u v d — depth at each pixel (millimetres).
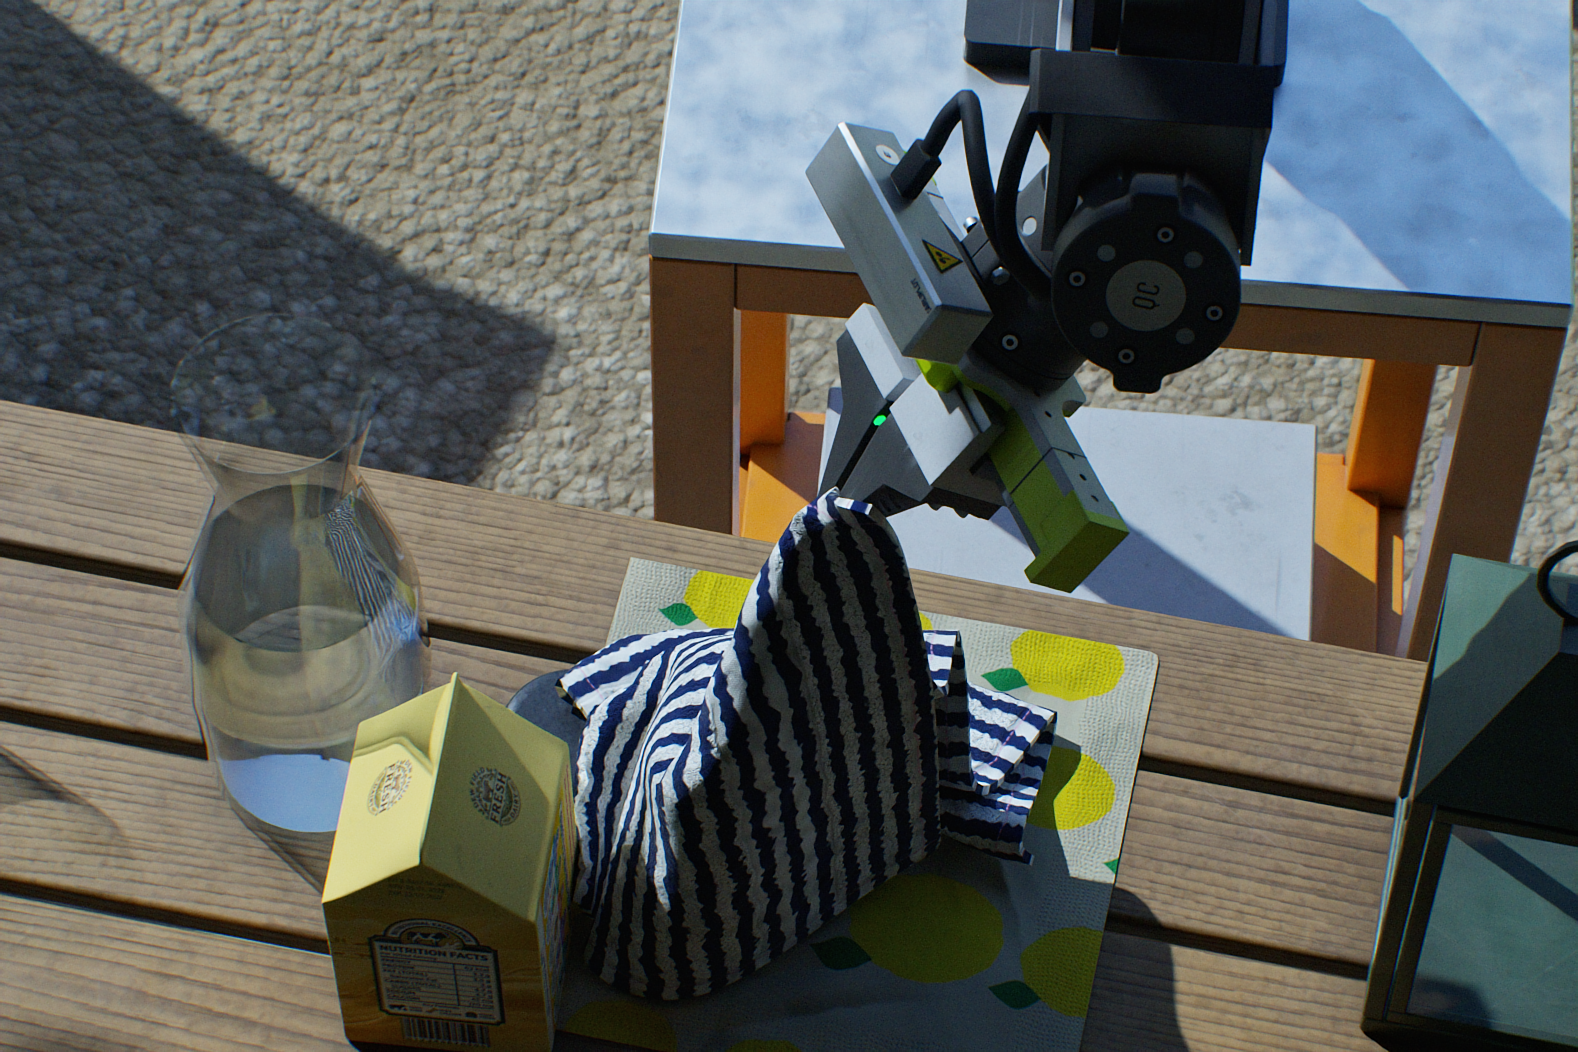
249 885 1819
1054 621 1899
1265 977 1807
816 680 1691
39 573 1900
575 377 2865
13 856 1824
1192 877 1832
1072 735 1867
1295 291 1983
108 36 3012
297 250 2916
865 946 1809
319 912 1813
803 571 1663
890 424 1626
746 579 1906
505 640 1891
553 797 1721
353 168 2955
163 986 1793
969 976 1803
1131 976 1806
